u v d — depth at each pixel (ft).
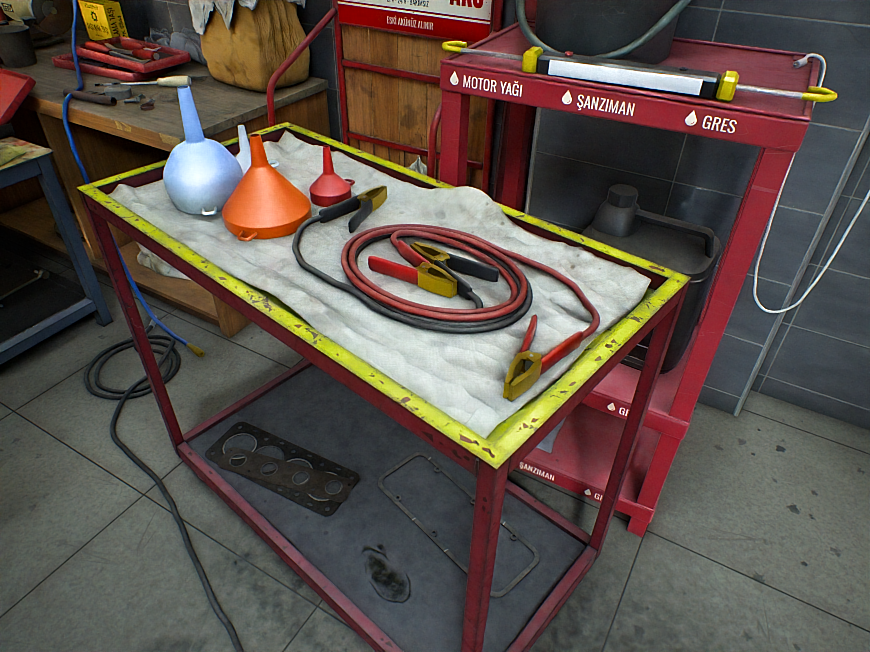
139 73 6.932
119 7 7.791
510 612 4.146
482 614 2.770
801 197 4.872
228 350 6.973
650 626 4.525
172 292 7.427
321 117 7.283
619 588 4.758
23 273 7.483
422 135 6.752
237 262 3.145
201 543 5.026
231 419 5.525
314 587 4.324
